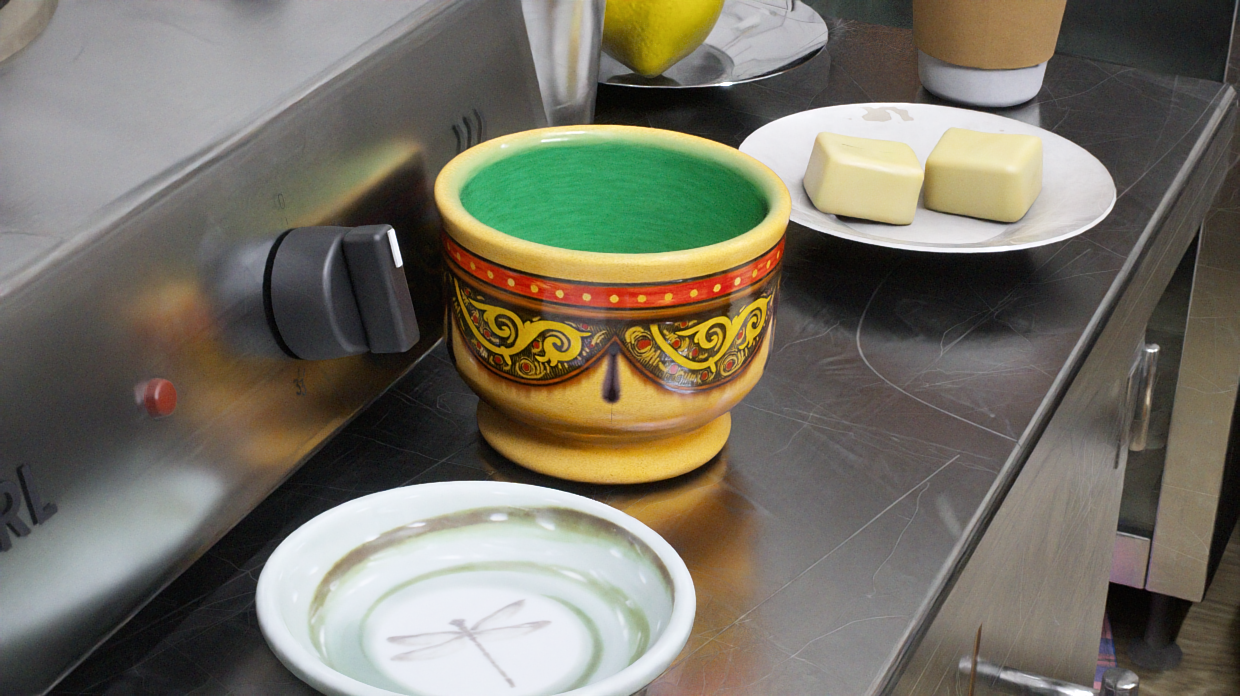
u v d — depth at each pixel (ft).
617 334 2.032
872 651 1.934
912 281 2.537
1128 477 6.769
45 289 1.724
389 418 2.235
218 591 1.972
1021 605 2.775
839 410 2.284
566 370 2.053
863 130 2.783
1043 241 2.501
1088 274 2.569
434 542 1.967
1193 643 6.847
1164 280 2.812
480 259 2.052
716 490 2.145
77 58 2.068
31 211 1.793
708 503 2.125
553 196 2.261
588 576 1.940
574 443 2.126
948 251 2.475
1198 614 6.979
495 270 2.044
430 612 1.906
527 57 2.369
